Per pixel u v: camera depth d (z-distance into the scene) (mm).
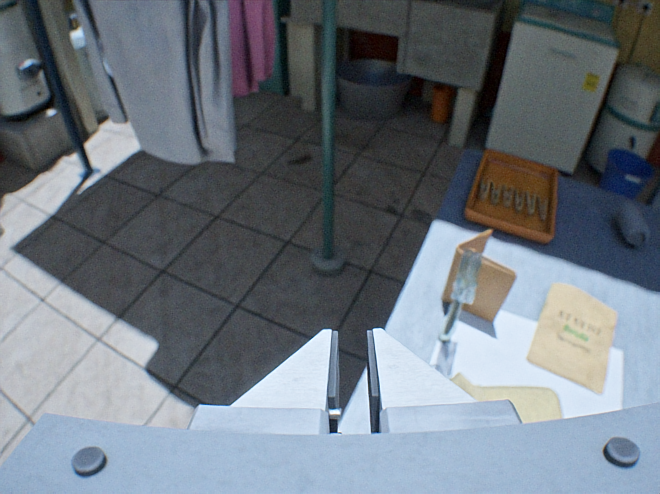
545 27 1864
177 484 58
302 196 2147
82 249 1842
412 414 85
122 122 1039
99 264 1775
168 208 2067
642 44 2107
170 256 1822
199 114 909
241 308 1630
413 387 101
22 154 2245
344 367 1449
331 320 1596
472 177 916
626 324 622
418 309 651
